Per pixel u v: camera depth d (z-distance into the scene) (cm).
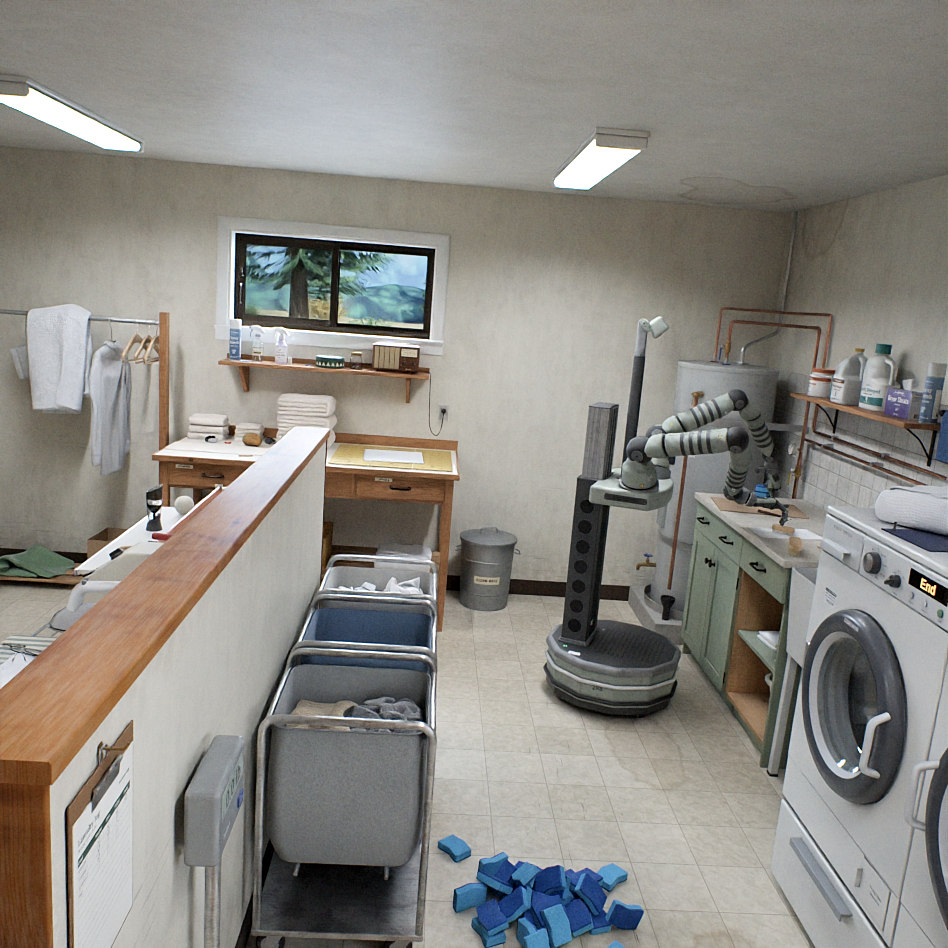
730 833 310.7
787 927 264.6
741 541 391.3
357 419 522.4
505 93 271.8
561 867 263.9
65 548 531.5
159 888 151.8
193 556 176.8
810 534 383.6
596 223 504.7
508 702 399.2
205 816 156.7
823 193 425.0
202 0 204.0
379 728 238.3
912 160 327.3
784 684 344.0
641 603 514.3
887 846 217.8
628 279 511.9
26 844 101.5
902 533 230.8
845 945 235.0
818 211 468.9
